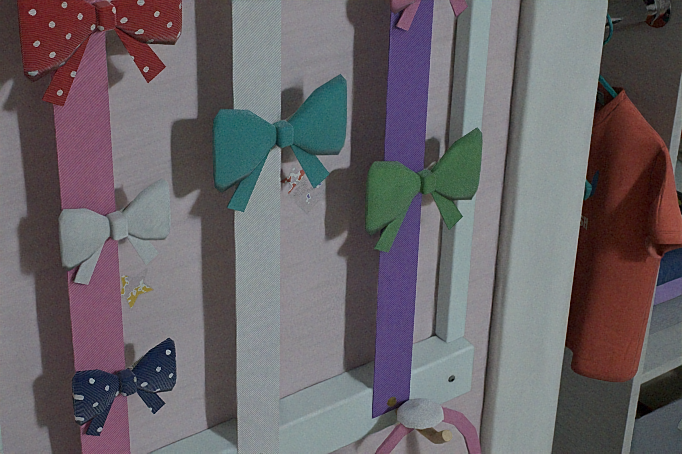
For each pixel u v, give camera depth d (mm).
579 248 2097
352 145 1175
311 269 1211
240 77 1036
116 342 1080
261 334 1161
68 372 1113
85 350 1067
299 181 1159
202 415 1214
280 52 1047
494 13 1200
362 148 1183
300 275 1207
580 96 1291
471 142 1184
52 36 922
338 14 1108
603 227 2018
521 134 1260
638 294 2038
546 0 1202
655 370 2298
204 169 1101
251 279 1128
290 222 1174
